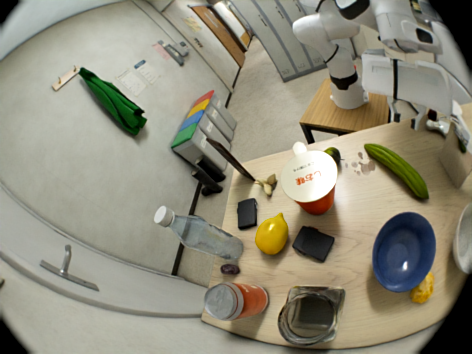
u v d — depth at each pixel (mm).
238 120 2216
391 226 161
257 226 374
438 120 142
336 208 281
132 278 561
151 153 1432
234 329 245
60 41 665
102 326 117
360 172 281
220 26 3470
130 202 1181
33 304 52
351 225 243
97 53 1022
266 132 1714
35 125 611
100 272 405
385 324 91
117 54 1208
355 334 117
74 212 806
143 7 1492
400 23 68
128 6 1274
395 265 139
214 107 1889
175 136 1702
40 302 67
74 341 53
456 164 82
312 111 657
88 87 978
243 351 161
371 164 269
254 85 2616
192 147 1525
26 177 543
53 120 737
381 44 697
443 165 127
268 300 255
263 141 1663
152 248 1228
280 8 1240
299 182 256
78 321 93
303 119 666
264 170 460
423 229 112
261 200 410
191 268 1281
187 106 1938
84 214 864
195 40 2386
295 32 415
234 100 2708
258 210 398
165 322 230
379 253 165
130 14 1315
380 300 129
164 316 256
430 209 132
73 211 802
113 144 1145
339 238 246
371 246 196
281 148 1459
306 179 250
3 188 330
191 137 1436
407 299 89
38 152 635
